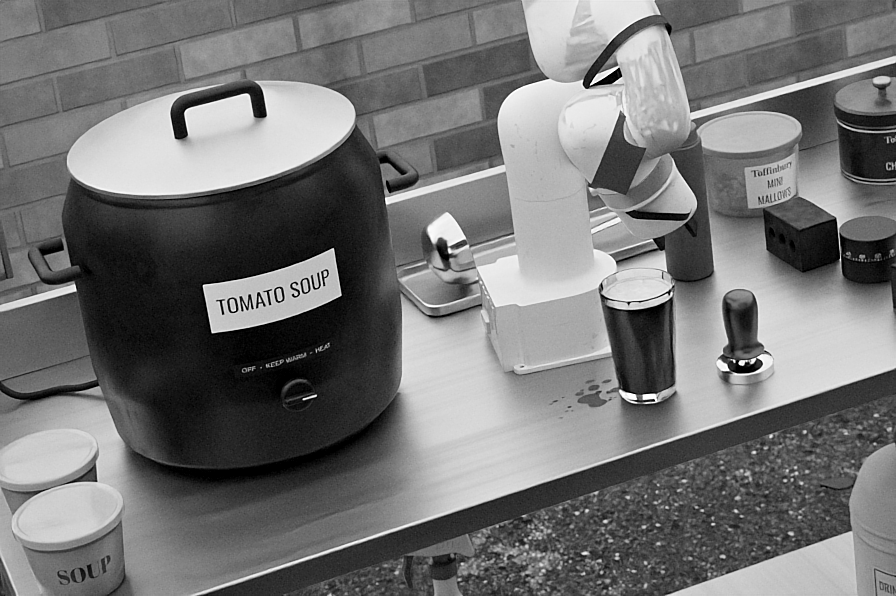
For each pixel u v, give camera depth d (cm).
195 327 213.9
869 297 240.4
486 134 434.5
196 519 216.3
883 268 242.6
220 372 215.5
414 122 428.0
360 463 222.0
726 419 220.5
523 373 234.6
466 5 424.8
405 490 216.1
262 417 217.8
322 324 217.1
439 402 231.4
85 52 400.1
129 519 218.0
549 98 229.3
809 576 290.3
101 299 218.1
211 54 408.9
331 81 419.2
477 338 243.7
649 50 208.7
